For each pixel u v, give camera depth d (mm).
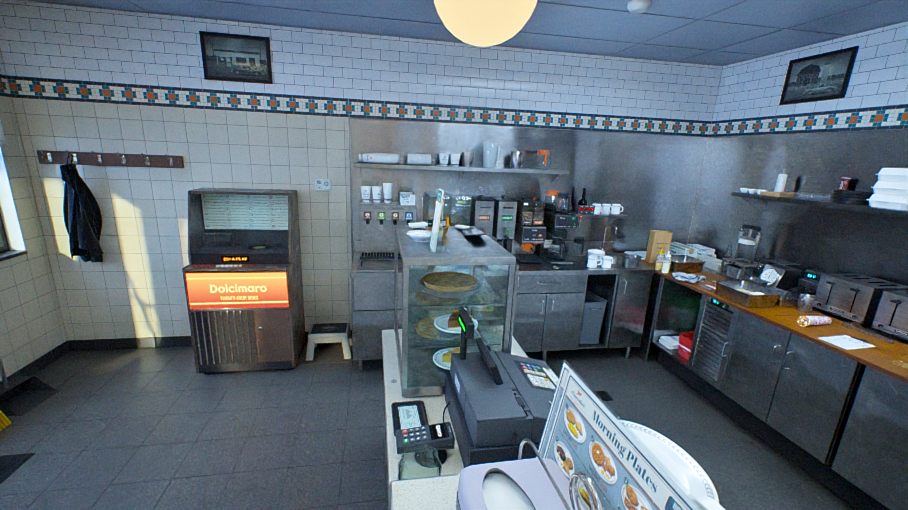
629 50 3513
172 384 3149
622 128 3923
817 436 2330
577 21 2824
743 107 3717
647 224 4246
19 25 2938
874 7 2396
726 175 3898
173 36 3111
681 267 3554
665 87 3889
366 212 3400
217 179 3424
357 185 3634
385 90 3467
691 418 2997
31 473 2274
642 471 599
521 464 709
